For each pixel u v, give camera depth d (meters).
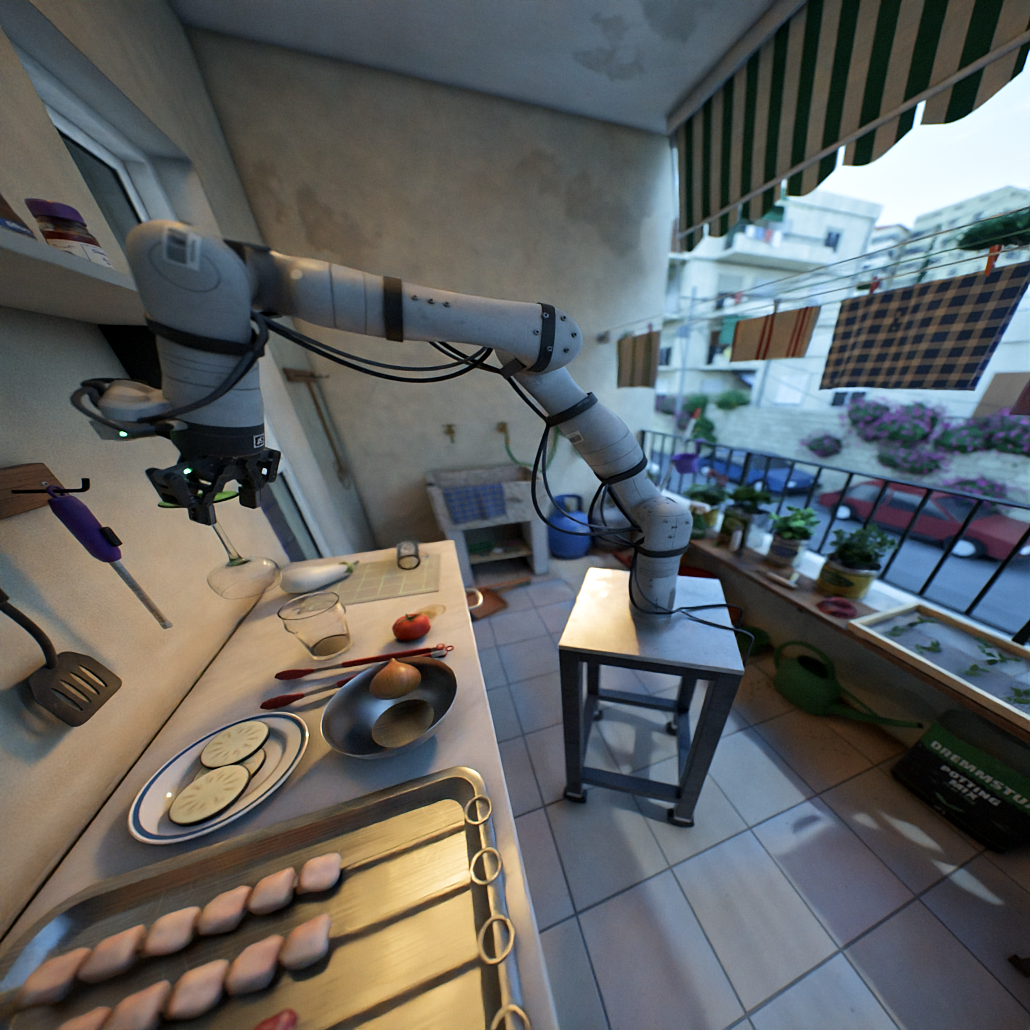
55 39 0.670
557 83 1.439
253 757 0.474
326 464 1.634
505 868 0.370
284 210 1.456
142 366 0.630
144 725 0.516
